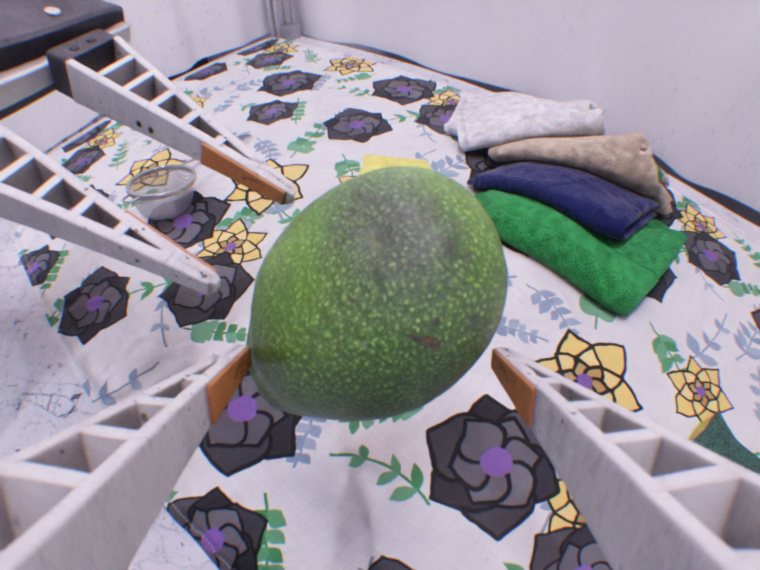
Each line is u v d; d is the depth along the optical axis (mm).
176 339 313
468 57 555
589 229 334
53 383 287
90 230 101
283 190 132
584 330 312
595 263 314
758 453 238
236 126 504
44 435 259
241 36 692
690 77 377
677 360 291
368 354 90
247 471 248
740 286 335
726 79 343
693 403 267
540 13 455
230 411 277
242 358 113
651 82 410
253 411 278
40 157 104
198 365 100
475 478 248
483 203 364
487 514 233
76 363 298
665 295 331
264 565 216
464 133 441
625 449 61
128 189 361
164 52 602
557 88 504
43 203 99
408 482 248
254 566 215
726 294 330
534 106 415
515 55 518
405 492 244
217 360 106
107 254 109
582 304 327
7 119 461
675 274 345
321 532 229
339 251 90
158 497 62
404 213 89
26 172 103
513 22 483
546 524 227
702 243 371
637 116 451
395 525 232
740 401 264
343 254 90
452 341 91
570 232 327
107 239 103
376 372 92
